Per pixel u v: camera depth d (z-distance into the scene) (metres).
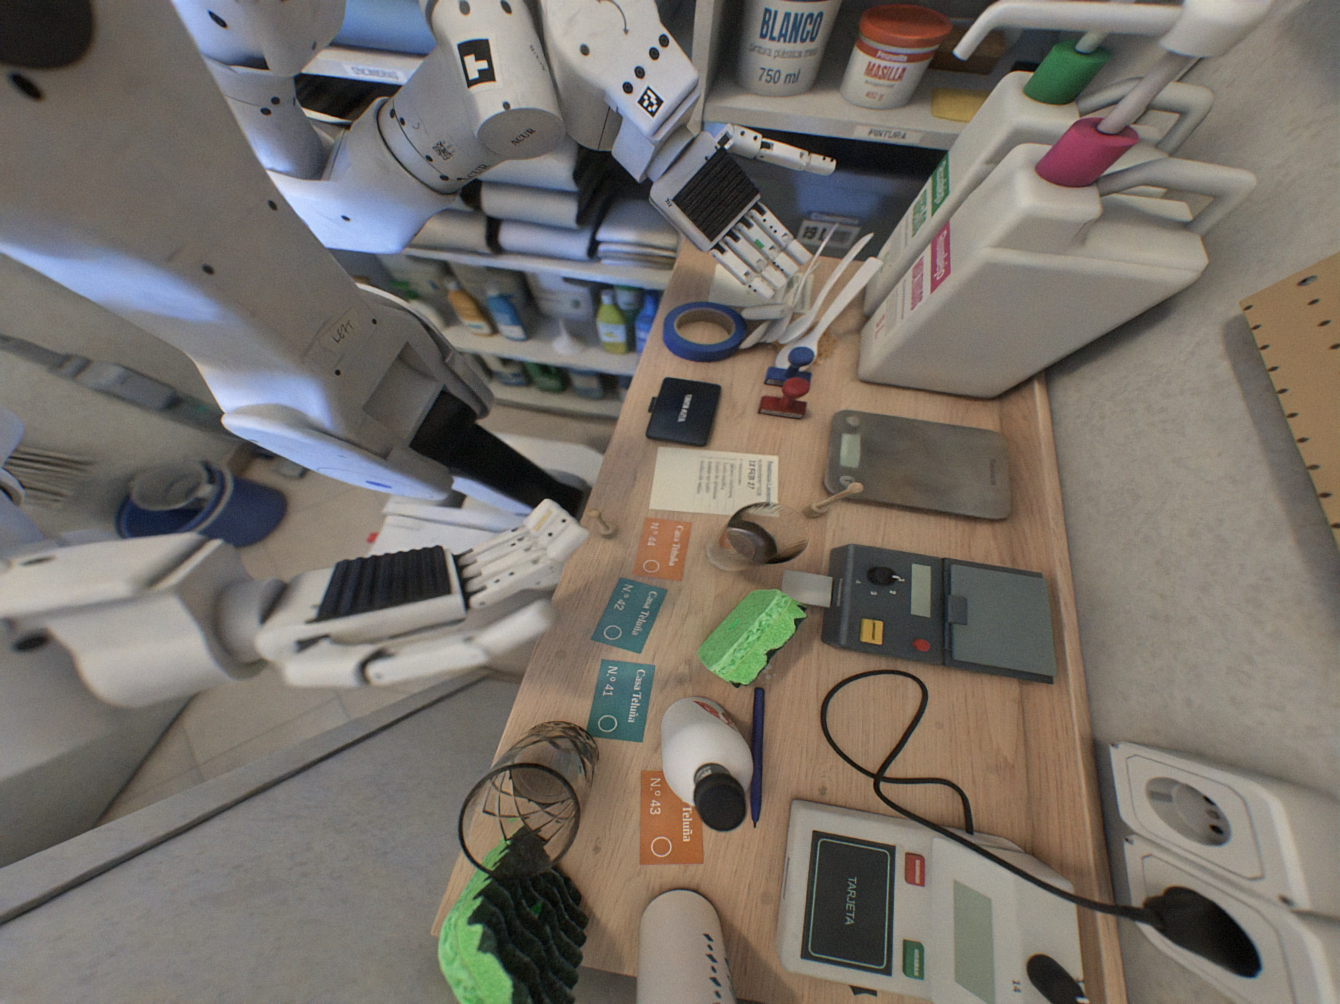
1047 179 0.287
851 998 0.294
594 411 1.416
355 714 1.118
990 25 0.227
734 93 0.494
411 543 0.933
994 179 0.323
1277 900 0.195
